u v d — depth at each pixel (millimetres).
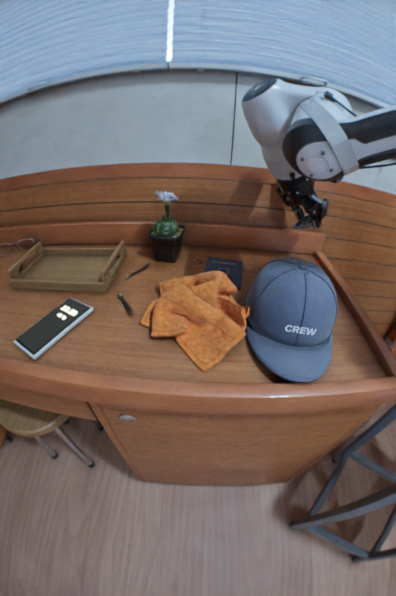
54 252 636
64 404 389
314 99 268
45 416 573
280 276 393
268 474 629
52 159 565
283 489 780
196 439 440
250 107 317
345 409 366
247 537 634
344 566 447
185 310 418
